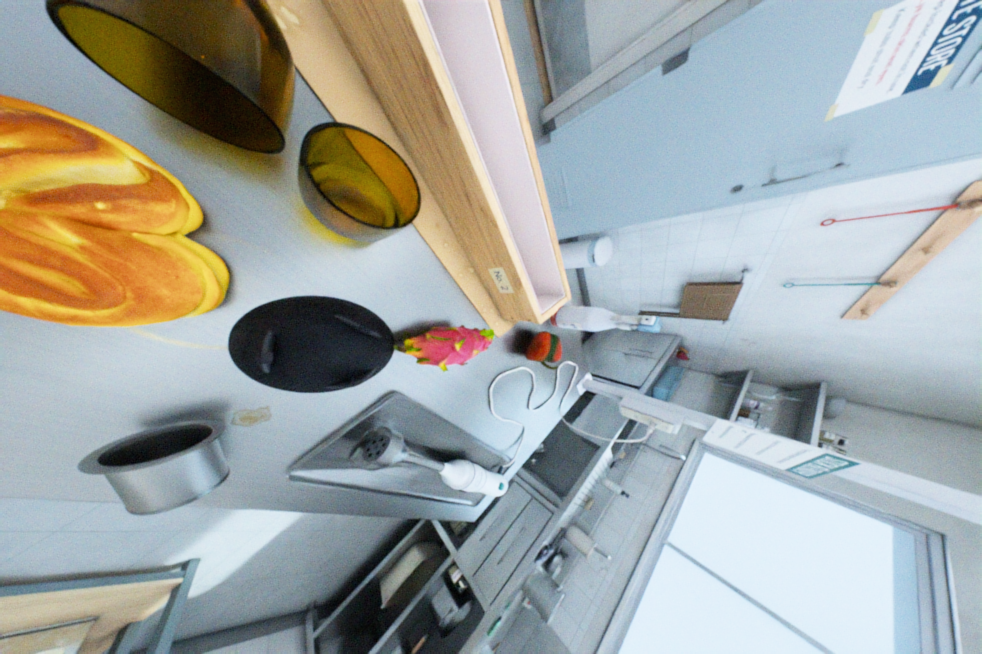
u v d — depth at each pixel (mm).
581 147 985
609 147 931
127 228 127
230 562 981
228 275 172
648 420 587
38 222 107
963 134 541
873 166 639
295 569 1192
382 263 250
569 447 2004
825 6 516
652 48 883
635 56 920
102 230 120
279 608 1205
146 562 807
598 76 1020
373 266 246
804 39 557
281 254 197
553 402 664
